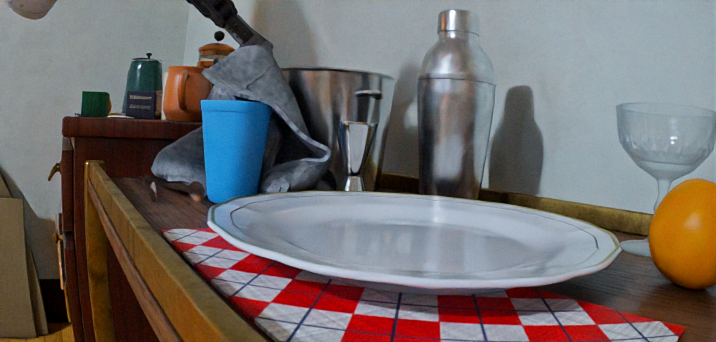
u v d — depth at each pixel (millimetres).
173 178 486
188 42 1862
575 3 505
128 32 1746
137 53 1781
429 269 233
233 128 422
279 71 515
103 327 554
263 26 1234
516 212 368
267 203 346
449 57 458
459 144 460
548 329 169
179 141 535
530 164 568
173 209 398
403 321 181
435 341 161
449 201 412
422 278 169
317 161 459
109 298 560
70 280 604
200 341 129
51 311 1590
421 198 420
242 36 504
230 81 465
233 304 193
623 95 457
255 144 438
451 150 462
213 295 143
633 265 272
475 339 163
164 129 667
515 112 589
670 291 209
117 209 281
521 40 578
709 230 185
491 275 189
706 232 186
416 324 178
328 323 175
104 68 1703
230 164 427
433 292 214
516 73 587
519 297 211
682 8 383
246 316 181
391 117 796
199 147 545
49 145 1588
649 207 427
